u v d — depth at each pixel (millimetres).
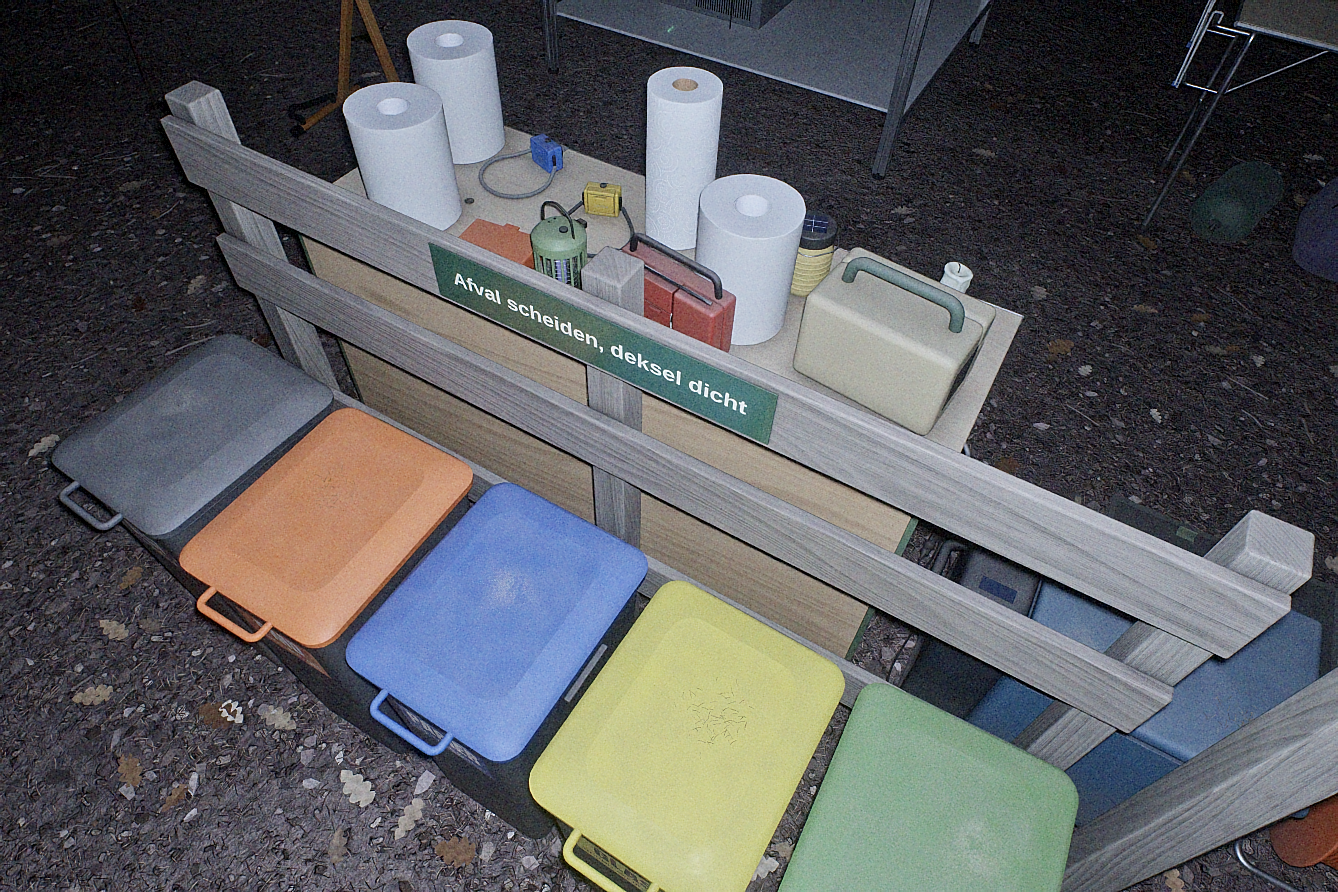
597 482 1335
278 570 1154
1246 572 790
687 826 958
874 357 1159
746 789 987
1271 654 1329
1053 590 1392
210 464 1270
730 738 1026
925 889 924
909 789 994
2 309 2323
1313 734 792
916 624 1098
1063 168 2992
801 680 1079
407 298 1492
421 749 1024
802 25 3151
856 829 962
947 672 1402
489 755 1019
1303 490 2071
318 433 1321
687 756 1010
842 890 920
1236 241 2698
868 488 963
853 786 997
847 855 944
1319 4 2312
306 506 1225
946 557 1557
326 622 1114
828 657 1299
